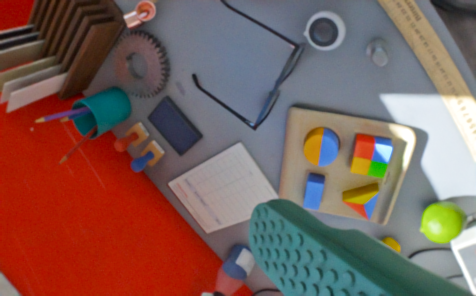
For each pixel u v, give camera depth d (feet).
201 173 1.830
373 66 1.180
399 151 1.265
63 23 1.442
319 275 0.186
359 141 1.237
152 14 1.463
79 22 1.428
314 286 0.191
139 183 2.037
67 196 1.613
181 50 1.517
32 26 1.569
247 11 1.288
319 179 1.429
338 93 1.299
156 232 1.947
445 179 1.252
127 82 1.697
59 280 1.356
